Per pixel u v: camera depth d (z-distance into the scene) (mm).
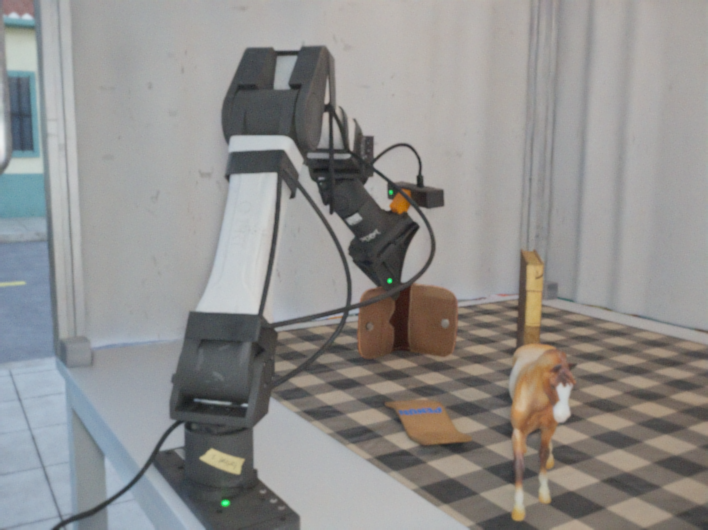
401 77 1394
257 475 667
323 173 1017
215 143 1219
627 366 1081
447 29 1450
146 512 758
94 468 1114
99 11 1096
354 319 1368
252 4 1219
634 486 692
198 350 652
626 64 1401
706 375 1041
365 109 1372
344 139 876
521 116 1567
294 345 1180
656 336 1260
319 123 768
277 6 1253
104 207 1142
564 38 1529
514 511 623
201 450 634
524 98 1562
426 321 1124
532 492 678
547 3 1495
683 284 1333
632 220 1412
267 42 1252
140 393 944
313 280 1343
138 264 1175
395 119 1400
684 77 1301
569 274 1571
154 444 782
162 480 697
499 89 1537
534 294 833
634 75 1379
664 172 1354
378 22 1359
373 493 675
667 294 1365
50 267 1086
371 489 683
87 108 1104
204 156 1214
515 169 1584
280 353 1133
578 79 1512
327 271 1364
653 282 1397
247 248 682
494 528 613
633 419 866
